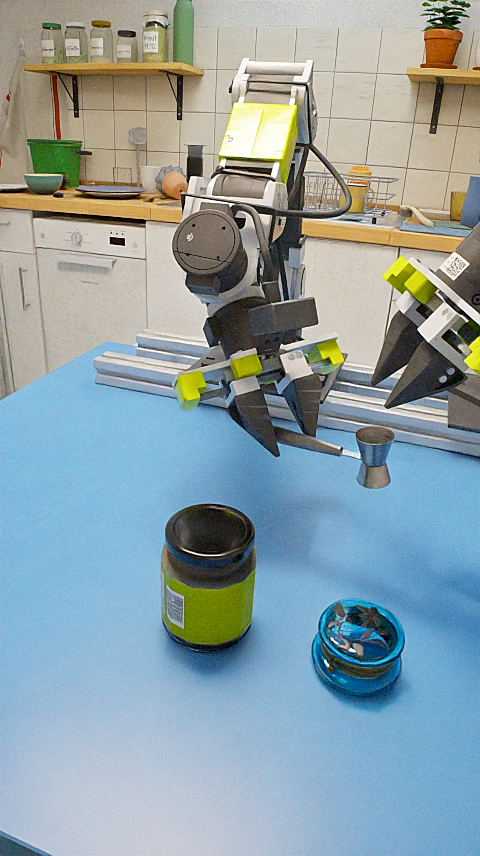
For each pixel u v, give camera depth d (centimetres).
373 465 45.2
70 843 30.0
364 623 40.4
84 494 60.5
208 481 64.1
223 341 52.0
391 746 36.3
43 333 213.6
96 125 231.6
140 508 58.8
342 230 158.4
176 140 223.4
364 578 50.9
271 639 44.1
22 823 30.8
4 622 44.1
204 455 69.3
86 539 53.8
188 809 32.2
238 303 50.9
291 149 57.5
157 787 33.2
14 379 184.2
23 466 64.8
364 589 49.6
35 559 50.9
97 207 180.8
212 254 45.0
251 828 31.4
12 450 67.9
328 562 52.7
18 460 66.0
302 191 70.1
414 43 182.8
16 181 252.8
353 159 204.6
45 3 217.6
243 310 50.9
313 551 54.0
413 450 73.1
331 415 77.4
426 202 202.4
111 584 48.6
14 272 204.9
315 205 170.4
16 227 196.6
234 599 40.6
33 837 30.2
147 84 217.7
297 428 77.1
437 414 74.2
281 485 64.1
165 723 37.1
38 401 80.5
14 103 235.5
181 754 35.2
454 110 187.2
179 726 37.0
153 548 53.2
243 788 33.5
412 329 44.6
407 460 70.7
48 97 232.4
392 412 73.7
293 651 43.1
